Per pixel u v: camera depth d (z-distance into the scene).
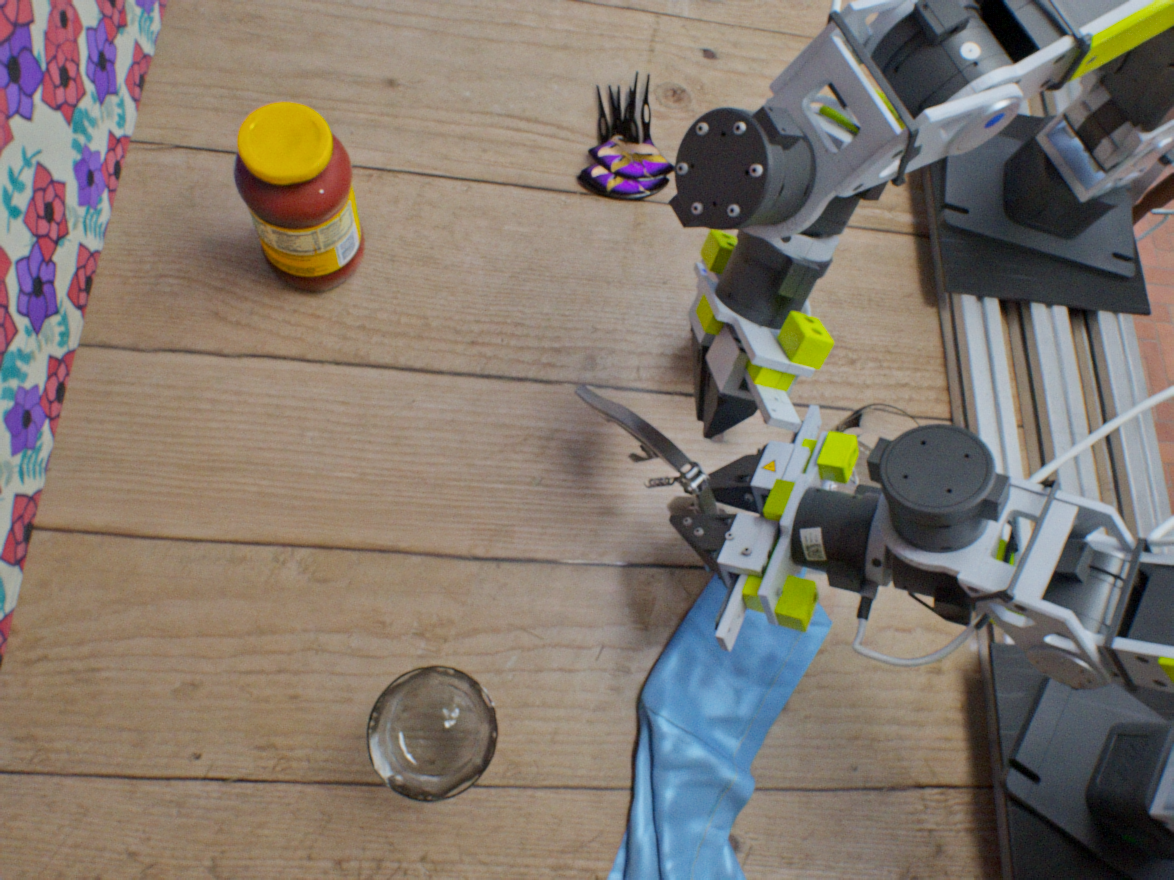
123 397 0.685
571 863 0.629
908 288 0.848
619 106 0.850
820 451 0.604
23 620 0.620
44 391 0.644
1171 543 0.456
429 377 0.734
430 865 0.613
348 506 0.687
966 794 0.693
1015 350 0.837
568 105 0.852
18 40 0.565
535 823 0.634
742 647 0.695
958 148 0.447
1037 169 0.783
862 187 0.442
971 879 0.672
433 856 0.615
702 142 0.438
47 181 0.622
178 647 0.632
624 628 0.692
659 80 0.881
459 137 0.818
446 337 0.749
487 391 0.739
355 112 0.808
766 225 0.476
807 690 0.700
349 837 0.610
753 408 0.550
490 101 0.838
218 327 0.717
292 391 0.710
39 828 0.579
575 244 0.801
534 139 0.832
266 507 0.676
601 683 0.675
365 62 0.829
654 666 0.686
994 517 0.457
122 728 0.608
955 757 0.702
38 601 0.626
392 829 0.616
